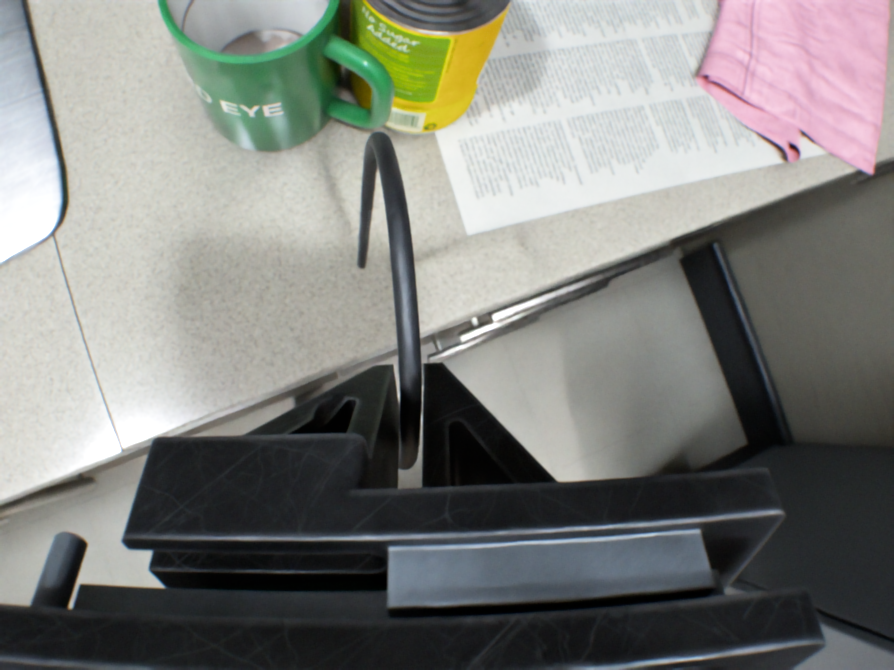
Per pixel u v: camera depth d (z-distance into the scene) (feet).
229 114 0.925
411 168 1.119
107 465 2.955
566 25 1.211
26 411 0.953
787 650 0.206
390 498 0.250
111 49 1.035
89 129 1.016
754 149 1.267
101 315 0.993
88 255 0.997
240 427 3.813
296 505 0.248
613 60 1.222
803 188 1.286
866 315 3.030
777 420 4.017
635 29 1.242
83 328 0.985
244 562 0.265
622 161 1.200
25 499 1.233
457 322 1.169
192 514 0.245
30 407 0.955
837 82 1.333
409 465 0.470
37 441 0.952
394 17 0.794
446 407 0.392
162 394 1.001
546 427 4.179
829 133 1.307
